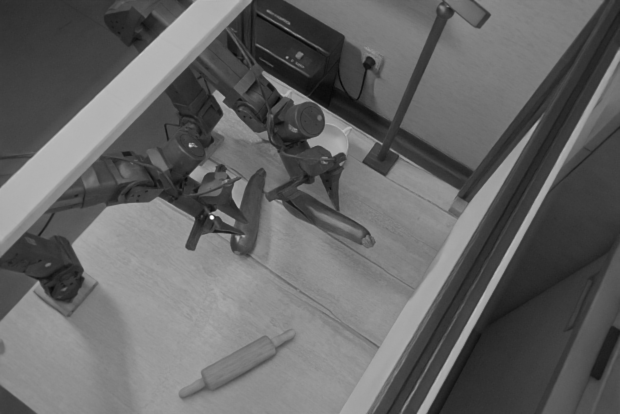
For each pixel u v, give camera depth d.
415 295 1.136
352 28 1.956
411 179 1.338
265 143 1.341
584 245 1.309
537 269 1.490
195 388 1.085
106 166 0.910
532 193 0.557
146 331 1.146
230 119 1.358
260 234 1.250
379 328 1.191
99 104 0.534
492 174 1.177
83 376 1.102
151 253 1.211
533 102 0.971
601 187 1.142
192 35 0.575
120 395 1.095
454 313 0.509
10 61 2.250
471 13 0.865
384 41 1.917
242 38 1.323
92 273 1.183
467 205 1.298
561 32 1.521
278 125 1.044
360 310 1.203
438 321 0.498
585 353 1.061
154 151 0.964
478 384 1.566
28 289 1.907
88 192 0.869
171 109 2.230
